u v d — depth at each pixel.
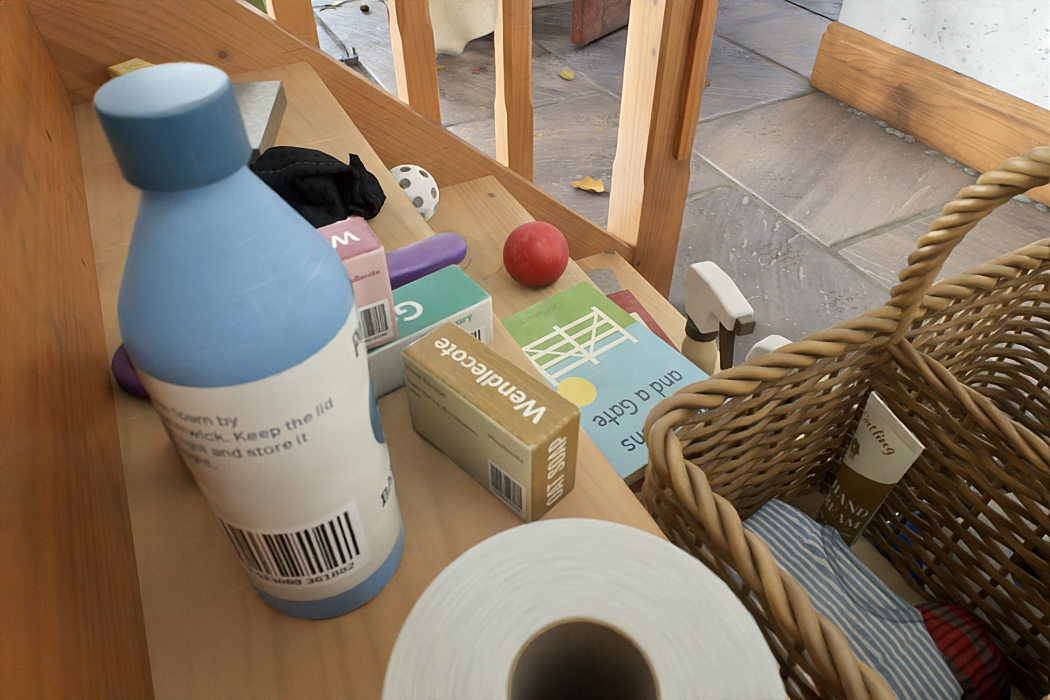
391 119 0.850
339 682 0.294
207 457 0.232
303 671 0.297
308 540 0.267
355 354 0.239
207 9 0.691
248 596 0.321
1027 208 1.604
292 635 0.308
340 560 0.284
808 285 1.409
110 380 0.417
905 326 0.451
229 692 0.291
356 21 2.489
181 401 0.213
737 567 0.325
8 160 0.365
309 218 0.504
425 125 0.875
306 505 0.254
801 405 0.464
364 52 2.287
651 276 1.249
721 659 0.202
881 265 1.456
